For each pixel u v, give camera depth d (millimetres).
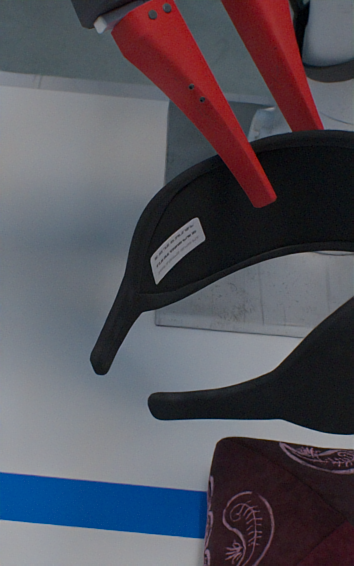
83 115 976
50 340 758
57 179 900
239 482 595
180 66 396
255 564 545
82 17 401
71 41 2585
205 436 705
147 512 655
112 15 394
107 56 2547
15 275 806
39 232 846
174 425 709
